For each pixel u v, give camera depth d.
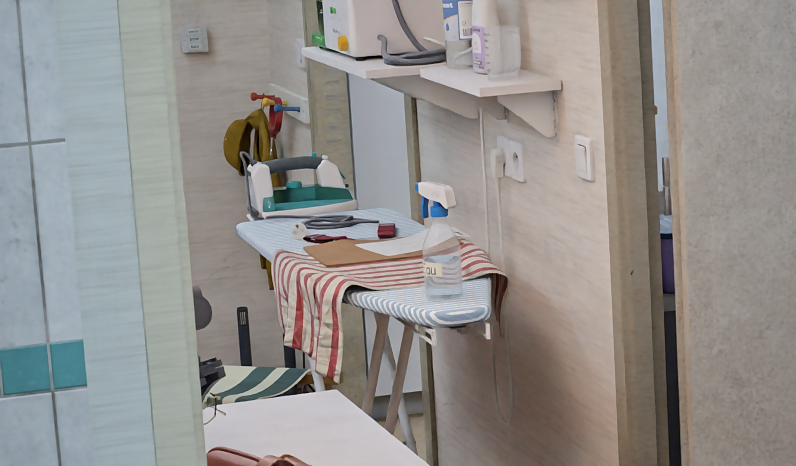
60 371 2.289
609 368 4.429
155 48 2.267
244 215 7.232
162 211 2.296
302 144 6.851
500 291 4.612
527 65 4.710
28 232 2.257
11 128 2.236
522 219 4.858
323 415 4.062
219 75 7.137
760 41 4.250
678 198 4.295
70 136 2.263
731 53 4.240
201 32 7.063
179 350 2.324
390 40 5.079
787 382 4.381
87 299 2.294
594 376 4.519
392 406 4.962
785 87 4.277
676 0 4.197
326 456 3.800
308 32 6.566
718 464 4.375
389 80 4.994
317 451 3.833
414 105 5.567
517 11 4.733
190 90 7.120
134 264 2.301
